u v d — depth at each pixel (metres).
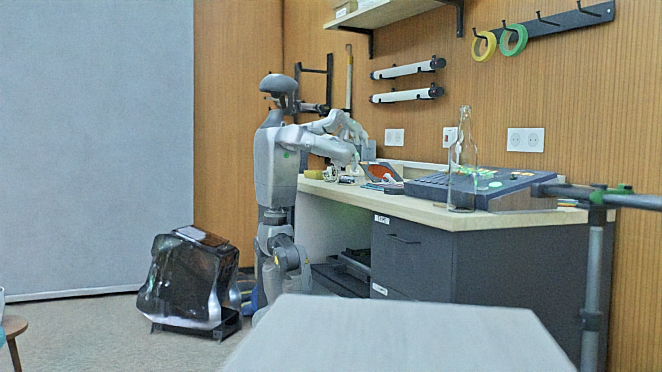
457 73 2.329
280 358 0.729
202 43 4.017
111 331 3.016
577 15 1.748
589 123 1.735
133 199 3.633
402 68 2.557
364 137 2.318
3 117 3.287
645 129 1.566
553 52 1.861
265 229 1.998
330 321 0.878
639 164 1.584
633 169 1.601
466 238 1.410
